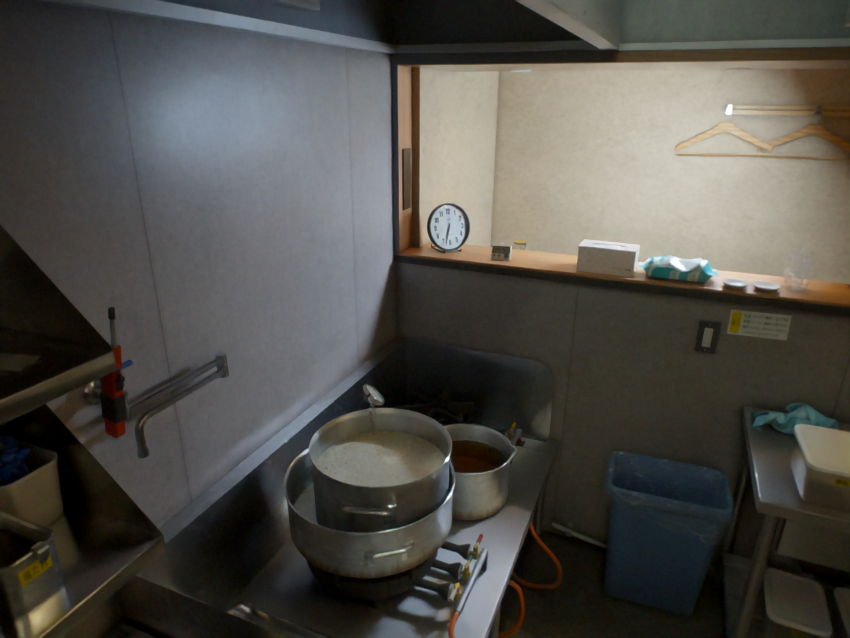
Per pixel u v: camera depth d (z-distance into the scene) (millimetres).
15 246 848
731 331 2075
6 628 813
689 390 2204
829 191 2851
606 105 3105
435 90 2484
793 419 1927
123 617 1381
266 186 1644
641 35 1884
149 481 1405
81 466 1013
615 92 3068
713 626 2193
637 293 2159
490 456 2139
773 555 2208
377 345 2466
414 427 1863
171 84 1293
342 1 1850
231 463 1682
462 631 1593
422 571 1684
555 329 2330
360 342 2318
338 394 2106
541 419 2473
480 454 2150
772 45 1749
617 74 3037
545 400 2436
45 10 1022
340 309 2132
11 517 892
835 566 1620
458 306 2463
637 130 3087
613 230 3303
